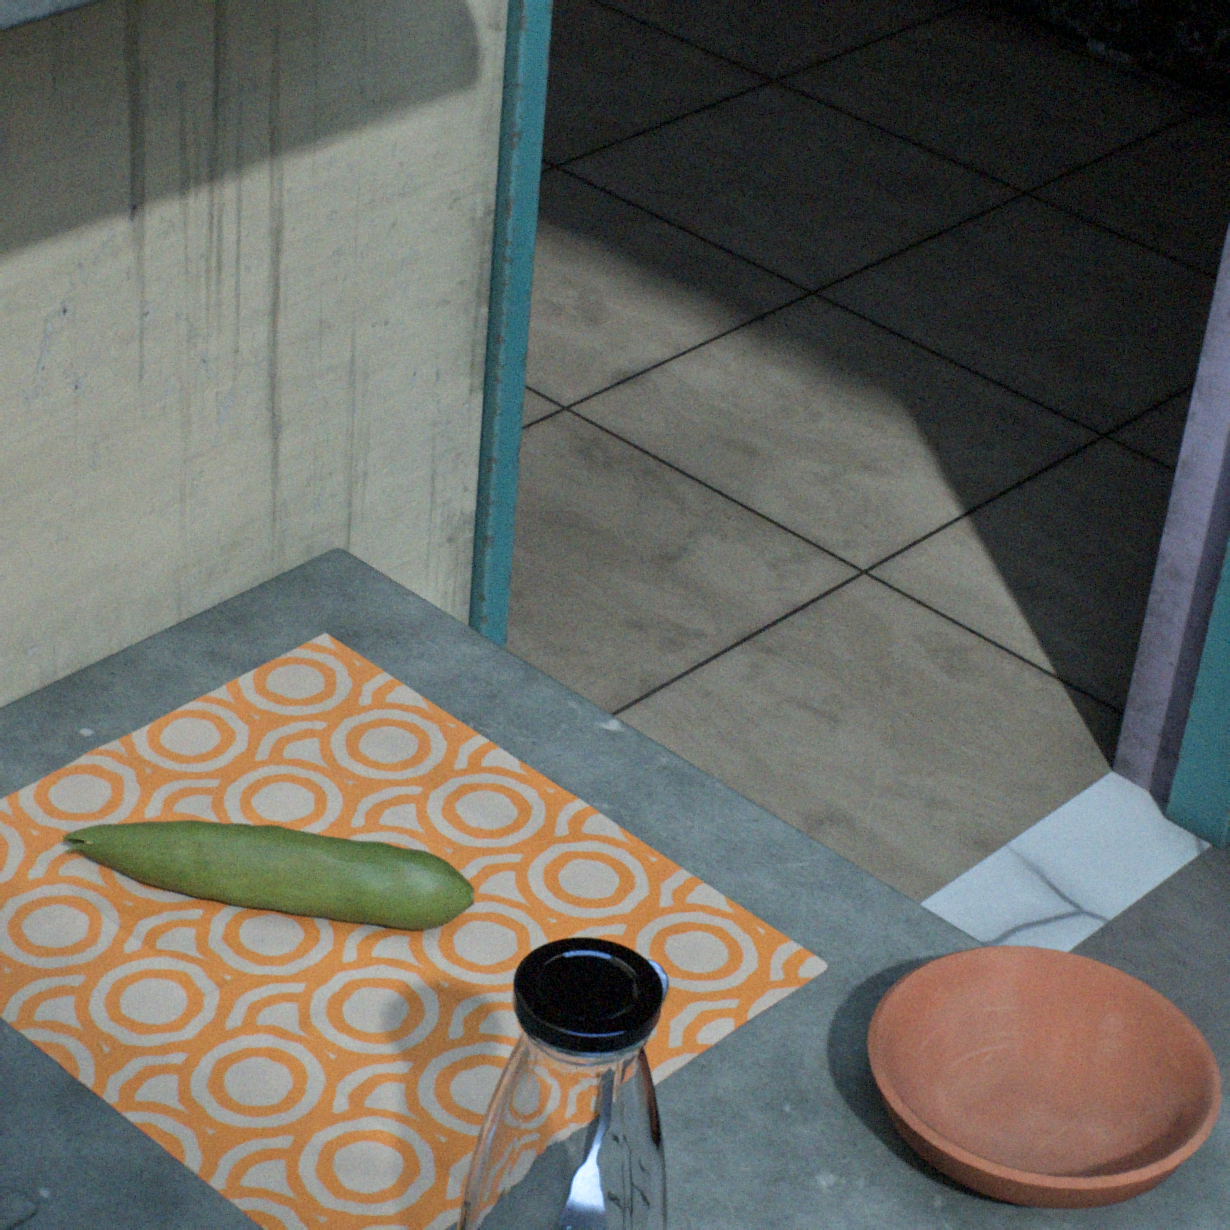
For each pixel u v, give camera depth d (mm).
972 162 3730
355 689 1443
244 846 1288
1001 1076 1242
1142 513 3079
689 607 2874
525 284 1555
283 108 1385
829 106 3833
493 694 1450
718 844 1368
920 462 3128
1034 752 2725
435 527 1606
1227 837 2625
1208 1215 1198
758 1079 1243
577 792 1392
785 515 3023
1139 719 2666
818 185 3644
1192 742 2604
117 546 1431
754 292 3406
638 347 3282
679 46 3951
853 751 2705
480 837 1357
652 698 2748
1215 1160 1224
